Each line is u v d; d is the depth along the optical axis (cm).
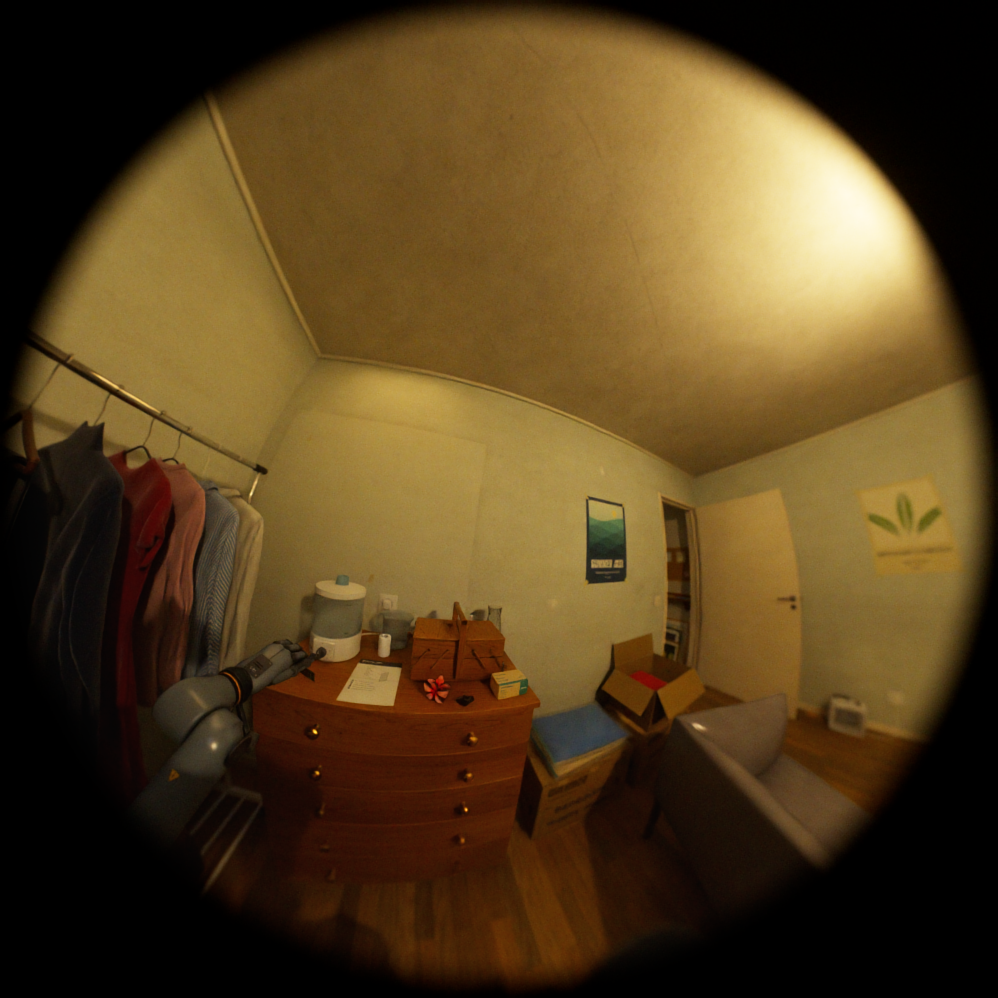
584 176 22.4
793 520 88.6
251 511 39.6
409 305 70.0
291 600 60.2
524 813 37.7
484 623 67.1
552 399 127.4
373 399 96.7
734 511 132.1
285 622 56.4
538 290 62.0
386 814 19.2
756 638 85.7
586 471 130.9
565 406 132.0
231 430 49.5
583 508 121.5
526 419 125.9
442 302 69.6
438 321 79.2
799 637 56.6
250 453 62.4
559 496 117.8
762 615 87.7
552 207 32.5
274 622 54.3
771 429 89.0
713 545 148.0
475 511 99.2
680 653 154.4
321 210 26.1
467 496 99.9
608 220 32.6
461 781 28.6
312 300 58.0
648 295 52.5
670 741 37.5
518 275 56.9
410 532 86.7
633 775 47.7
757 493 123.0
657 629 118.4
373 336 84.6
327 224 31.0
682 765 27.6
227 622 28.3
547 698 82.3
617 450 150.2
